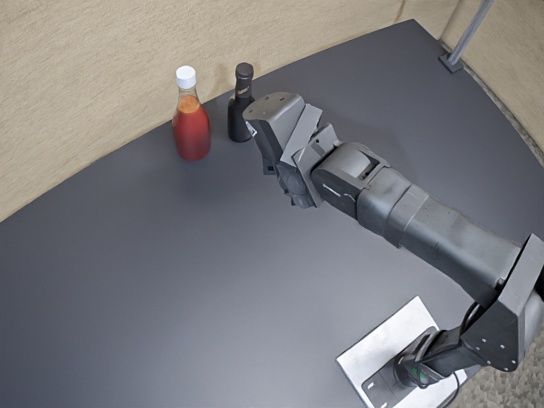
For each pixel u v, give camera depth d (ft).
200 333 2.428
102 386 2.317
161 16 2.616
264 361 2.385
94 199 2.669
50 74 2.428
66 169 3.424
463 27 5.656
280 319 2.460
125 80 2.984
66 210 2.643
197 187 2.702
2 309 2.434
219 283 2.519
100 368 2.349
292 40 3.886
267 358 2.390
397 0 4.275
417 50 3.167
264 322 2.453
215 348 2.403
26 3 1.822
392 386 2.271
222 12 2.949
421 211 1.233
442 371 1.722
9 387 2.284
